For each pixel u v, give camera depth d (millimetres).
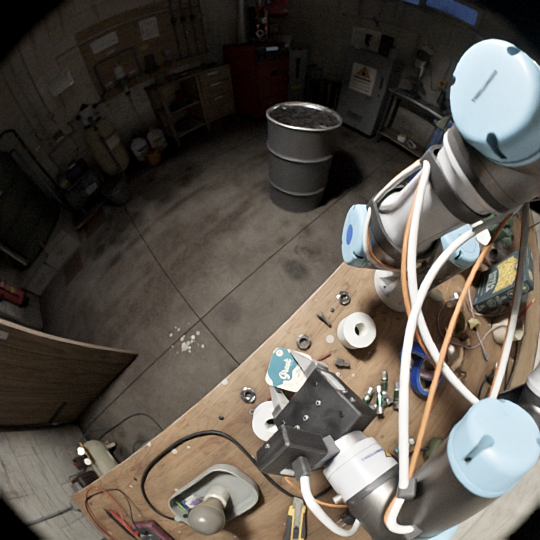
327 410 182
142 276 1379
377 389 312
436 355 101
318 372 221
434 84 1115
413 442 259
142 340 1194
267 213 1577
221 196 1663
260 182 1722
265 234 1498
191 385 1094
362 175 1783
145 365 1129
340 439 149
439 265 109
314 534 189
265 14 916
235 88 1902
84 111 951
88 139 1191
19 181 692
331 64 1773
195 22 984
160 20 730
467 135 58
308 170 1177
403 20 620
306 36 1531
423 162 114
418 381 294
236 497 235
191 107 1975
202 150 1980
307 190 1347
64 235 1284
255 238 1486
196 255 1439
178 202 1657
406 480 63
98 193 1829
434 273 110
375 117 1753
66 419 774
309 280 1354
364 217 230
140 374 1103
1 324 250
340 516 201
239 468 268
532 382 54
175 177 1805
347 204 1619
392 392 317
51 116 750
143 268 1405
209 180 1755
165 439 283
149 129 1767
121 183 1509
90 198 1658
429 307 381
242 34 1249
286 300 1303
